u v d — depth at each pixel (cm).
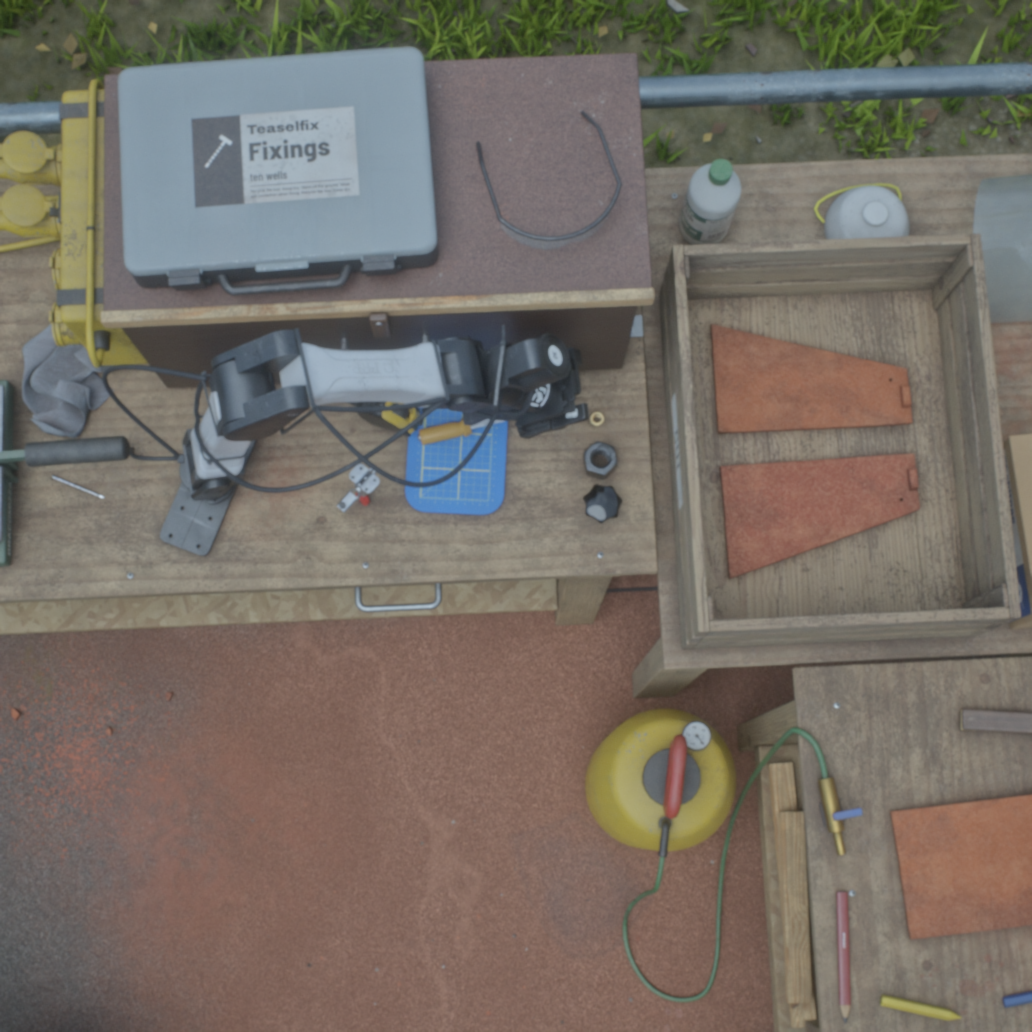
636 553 218.8
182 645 301.4
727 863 294.6
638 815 253.5
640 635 302.2
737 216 233.1
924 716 219.9
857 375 226.1
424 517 219.6
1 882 293.3
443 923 292.4
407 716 299.2
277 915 292.5
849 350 228.0
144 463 220.8
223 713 299.1
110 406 222.3
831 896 215.4
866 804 217.6
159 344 201.9
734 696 300.2
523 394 199.7
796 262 215.8
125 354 210.7
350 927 292.1
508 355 192.9
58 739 298.0
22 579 217.7
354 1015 289.3
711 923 292.6
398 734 298.6
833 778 216.6
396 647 301.5
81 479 220.3
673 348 215.7
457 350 191.1
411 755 297.9
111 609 280.4
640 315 224.9
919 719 219.8
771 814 272.0
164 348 203.6
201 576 217.9
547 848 294.9
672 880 294.0
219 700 299.5
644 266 194.9
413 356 187.7
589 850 294.9
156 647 301.3
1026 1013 212.7
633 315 199.2
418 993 290.1
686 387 207.7
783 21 593.3
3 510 216.4
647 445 221.6
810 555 222.5
